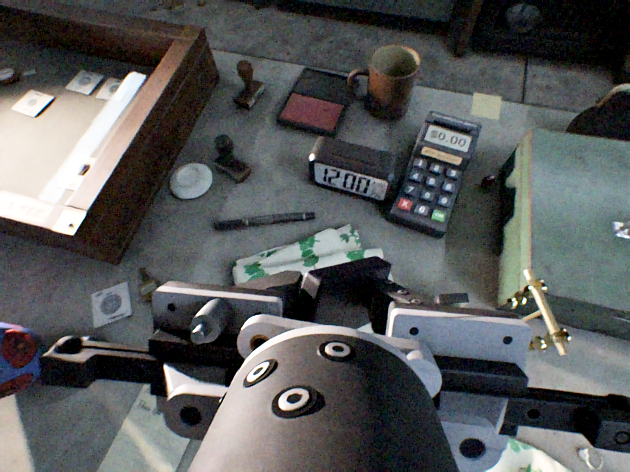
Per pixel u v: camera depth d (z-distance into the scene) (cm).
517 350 11.0
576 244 41.0
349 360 7.4
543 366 44.0
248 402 6.7
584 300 38.3
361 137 60.7
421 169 53.7
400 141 60.0
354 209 54.6
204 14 196.7
